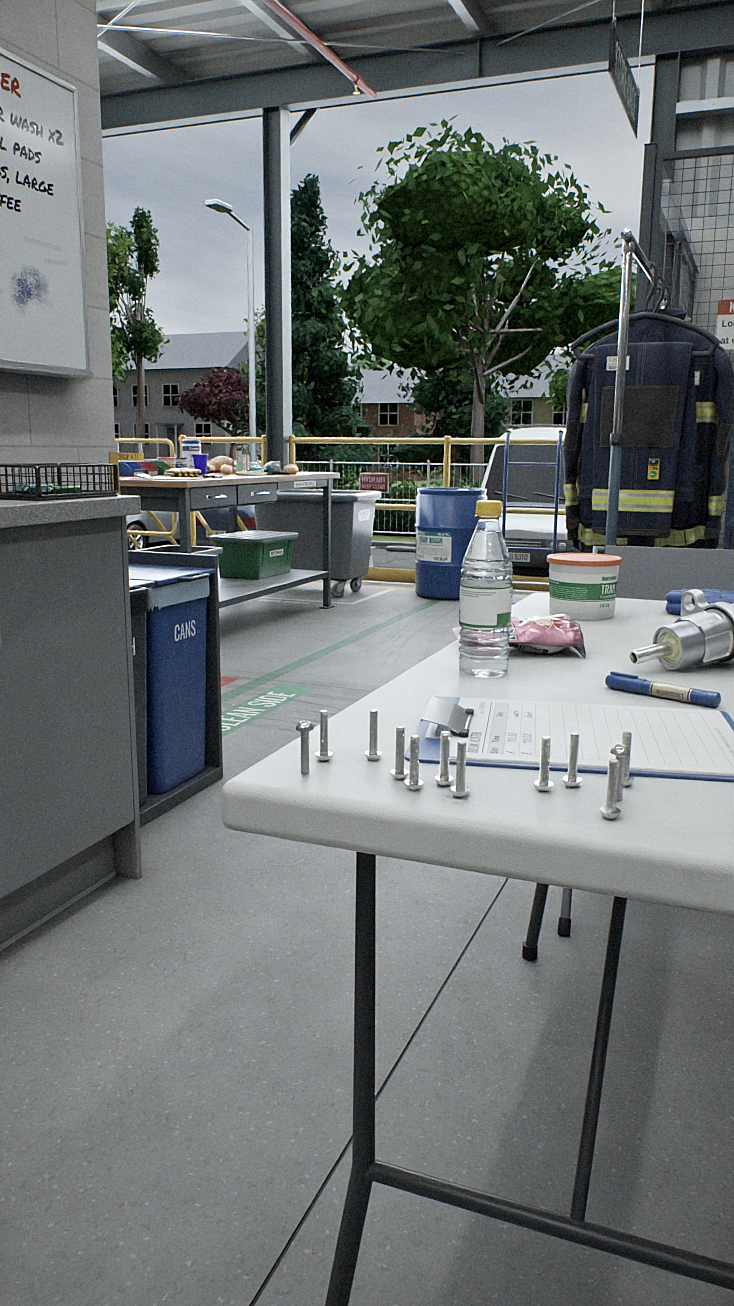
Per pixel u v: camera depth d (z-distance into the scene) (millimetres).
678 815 750
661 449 3337
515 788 807
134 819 2284
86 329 2826
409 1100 1539
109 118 7578
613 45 4629
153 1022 1742
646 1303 1175
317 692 4101
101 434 2959
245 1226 1287
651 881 691
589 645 1398
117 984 1864
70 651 2012
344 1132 1466
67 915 2137
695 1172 1389
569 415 3653
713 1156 1421
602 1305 1172
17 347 2580
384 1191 1350
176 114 7361
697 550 2288
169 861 2420
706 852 682
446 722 942
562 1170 1392
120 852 2320
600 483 3436
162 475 5294
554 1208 1322
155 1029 1721
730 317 4156
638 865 692
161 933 2061
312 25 6682
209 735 3000
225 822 822
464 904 2204
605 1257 1242
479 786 811
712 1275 853
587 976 1906
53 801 2003
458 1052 1663
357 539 6662
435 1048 1674
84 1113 1503
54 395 2749
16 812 1902
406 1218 1303
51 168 2640
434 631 5488
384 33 6881
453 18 6555
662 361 3284
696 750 897
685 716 1011
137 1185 1357
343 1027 1732
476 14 6312
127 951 1987
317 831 788
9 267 2528
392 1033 1716
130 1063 1626
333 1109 1517
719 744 916
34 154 2576
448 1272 1217
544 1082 1586
